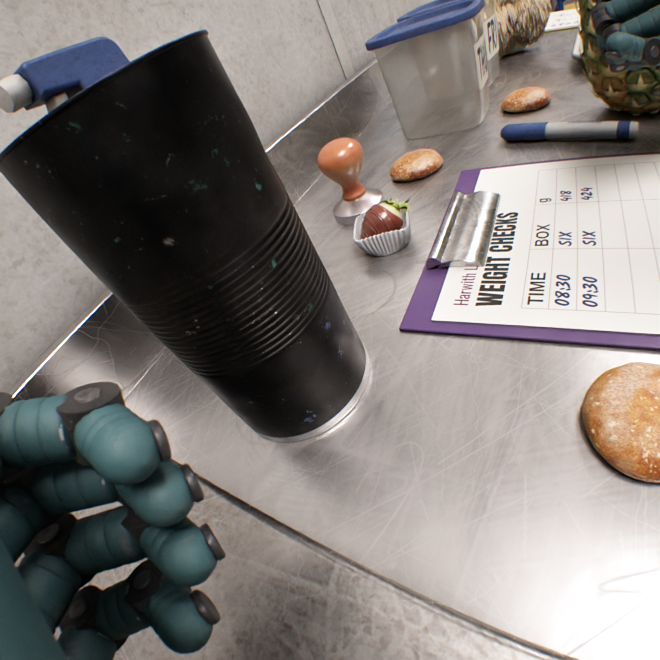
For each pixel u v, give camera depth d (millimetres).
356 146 346
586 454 157
